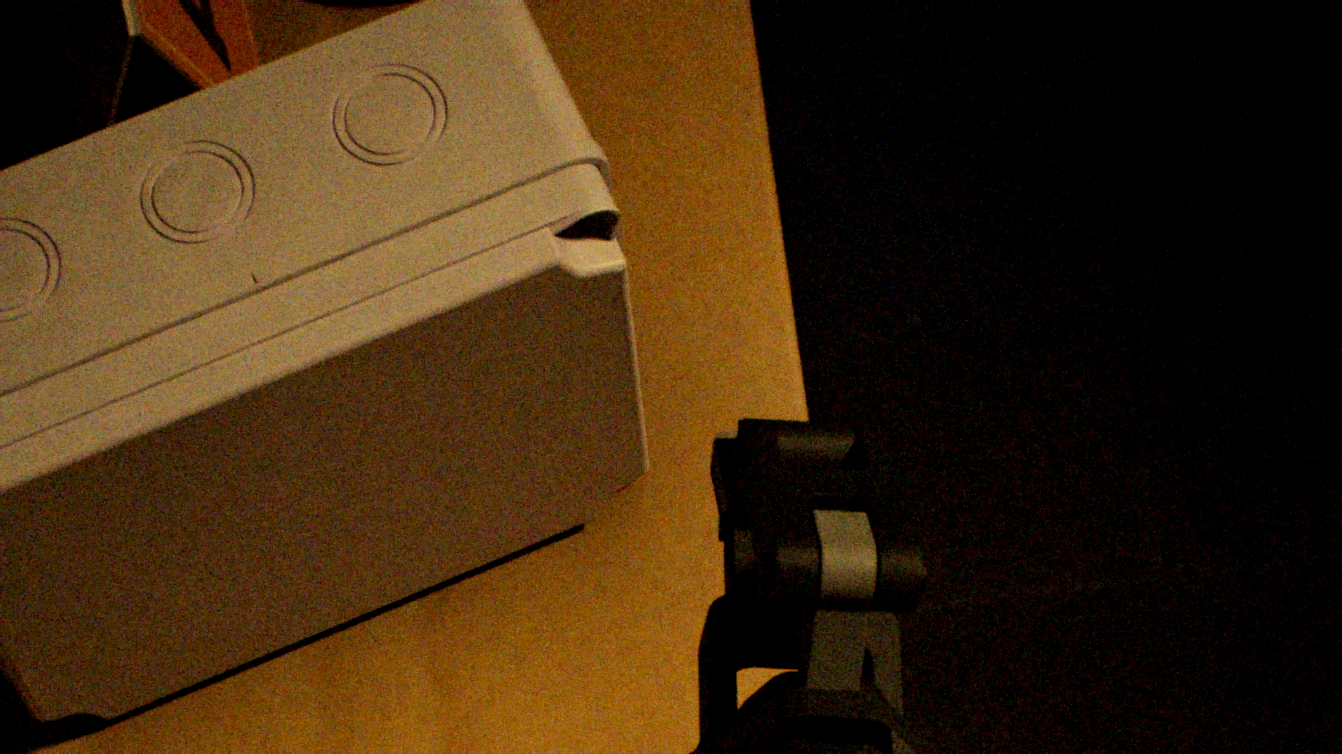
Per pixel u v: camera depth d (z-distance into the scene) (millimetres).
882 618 648
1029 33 1747
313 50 808
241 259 791
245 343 786
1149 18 1745
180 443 794
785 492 618
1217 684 1635
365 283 788
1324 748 1622
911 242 1715
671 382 935
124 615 859
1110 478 1670
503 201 793
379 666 915
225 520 836
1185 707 1633
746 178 952
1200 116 1727
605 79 964
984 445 1680
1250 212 1709
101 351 785
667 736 904
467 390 826
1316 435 1671
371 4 976
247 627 892
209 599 869
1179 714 1632
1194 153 1721
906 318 1703
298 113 802
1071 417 1681
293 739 910
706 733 637
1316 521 1657
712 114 959
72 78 960
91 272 792
